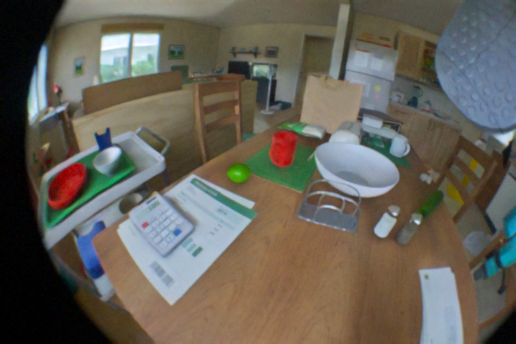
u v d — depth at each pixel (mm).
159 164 401
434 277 204
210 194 384
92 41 1127
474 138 2238
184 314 121
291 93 4727
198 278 191
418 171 673
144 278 140
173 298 136
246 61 4619
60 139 567
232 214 344
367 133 1077
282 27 4126
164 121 801
